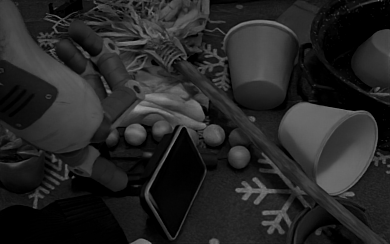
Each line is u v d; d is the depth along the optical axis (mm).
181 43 1031
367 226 787
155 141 957
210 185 910
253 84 955
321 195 809
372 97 887
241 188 910
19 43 322
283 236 862
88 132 371
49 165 912
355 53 1087
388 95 1014
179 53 970
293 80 1064
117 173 447
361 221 792
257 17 1171
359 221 787
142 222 862
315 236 866
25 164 823
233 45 990
